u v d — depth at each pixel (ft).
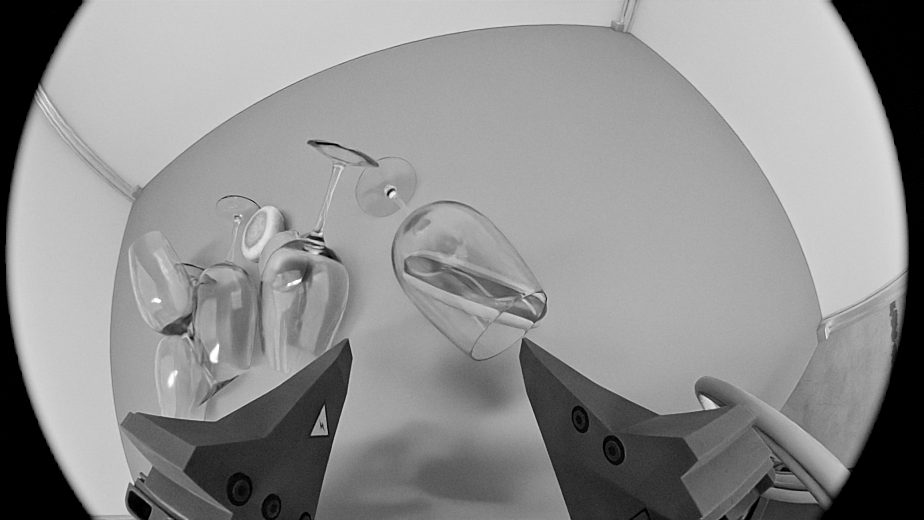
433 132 1.218
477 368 0.830
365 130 1.264
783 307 0.741
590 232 0.979
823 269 0.632
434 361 0.847
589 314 0.866
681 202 1.005
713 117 1.251
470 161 1.135
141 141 1.128
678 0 1.014
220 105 1.398
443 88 1.353
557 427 0.240
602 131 1.177
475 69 1.416
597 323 0.852
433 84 1.375
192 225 1.161
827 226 0.566
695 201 1.004
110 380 0.746
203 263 1.053
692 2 0.911
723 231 0.935
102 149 0.827
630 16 1.530
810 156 0.596
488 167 1.117
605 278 0.908
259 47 1.196
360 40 1.488
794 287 0.761
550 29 1.653
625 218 0.992
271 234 0.926
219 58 1.088
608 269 0.920
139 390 0.769
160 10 0.467
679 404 0.700
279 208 1.125
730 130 1.207
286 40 1.254
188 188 1.298
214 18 0.818
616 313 0.858
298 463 0.175
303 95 1.483
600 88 1.320
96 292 0.842
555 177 1.081
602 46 1.552
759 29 0.531
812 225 0.705
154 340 0.898
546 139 1.164
